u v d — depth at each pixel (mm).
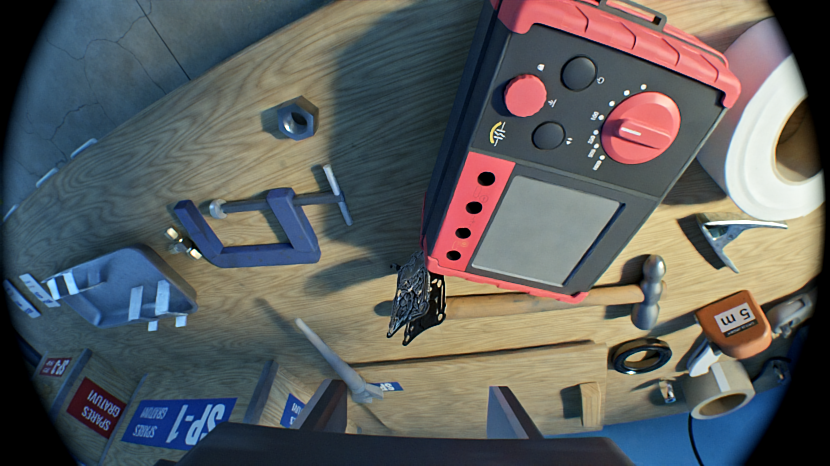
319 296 464
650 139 186
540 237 250
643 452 601
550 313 439
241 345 577
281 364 603
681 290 392
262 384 561
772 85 191
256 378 578
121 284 505
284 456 68
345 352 550
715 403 511
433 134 302
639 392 554
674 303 407
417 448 73
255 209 358
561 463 68
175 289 451
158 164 352
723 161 232
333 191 335
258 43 270
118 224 420
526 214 239
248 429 76
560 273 271
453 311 420
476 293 428
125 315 547
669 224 335
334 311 483
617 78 175
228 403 560
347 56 268
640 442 615
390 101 287
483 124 199
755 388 536
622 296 377
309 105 290
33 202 416
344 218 358
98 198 395
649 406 586
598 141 198
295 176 345
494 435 124
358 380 524
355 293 452
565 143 201
